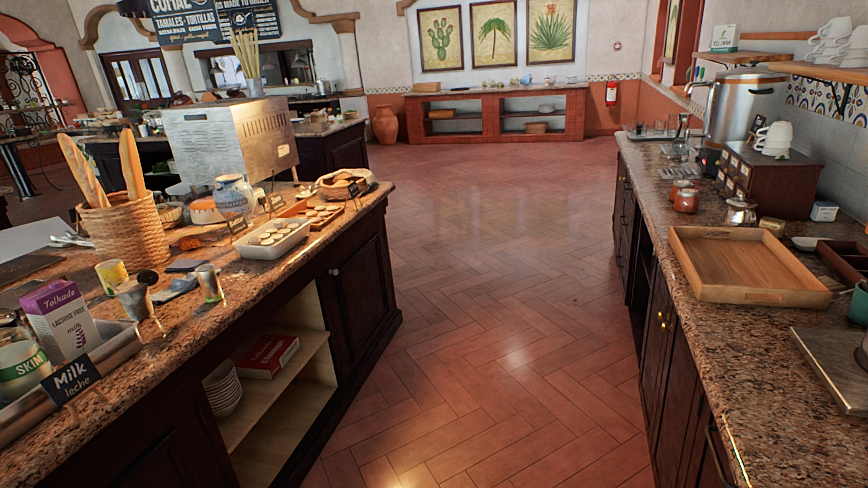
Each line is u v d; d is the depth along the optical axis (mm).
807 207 1574
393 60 8136
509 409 2088
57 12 9405
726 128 1999
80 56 9877
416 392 2240
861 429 773
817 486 685
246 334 1471
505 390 2205
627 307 2790
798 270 1221
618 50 7074
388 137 8248
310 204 2231
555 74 7366
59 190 7002
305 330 2031
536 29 7347
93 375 968
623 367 2291
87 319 1079
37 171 8692
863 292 1007
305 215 2041
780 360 945
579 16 7120
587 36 7202
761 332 1036
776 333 1028
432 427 2025
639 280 2491
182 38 5475
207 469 1348
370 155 7635
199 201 2096
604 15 6934
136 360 1126
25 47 9538
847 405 783
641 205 1894
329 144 4633
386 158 7316
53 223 2428
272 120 2287
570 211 4416
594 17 6983
